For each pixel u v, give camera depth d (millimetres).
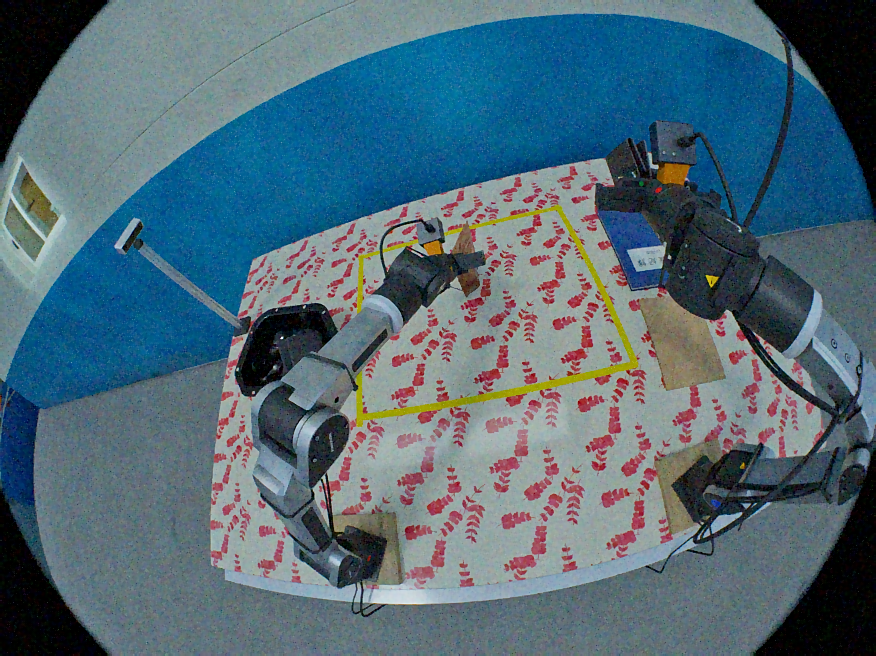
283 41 583
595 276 691
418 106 808
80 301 1221
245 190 961
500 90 776
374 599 486
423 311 771
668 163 236
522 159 986
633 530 433
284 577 536
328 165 941
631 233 703
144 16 336
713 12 392
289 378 311
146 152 727
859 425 71
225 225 1069
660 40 572
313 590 515
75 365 1834
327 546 368
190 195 921
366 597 491
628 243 692
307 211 1086
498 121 864
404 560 513
